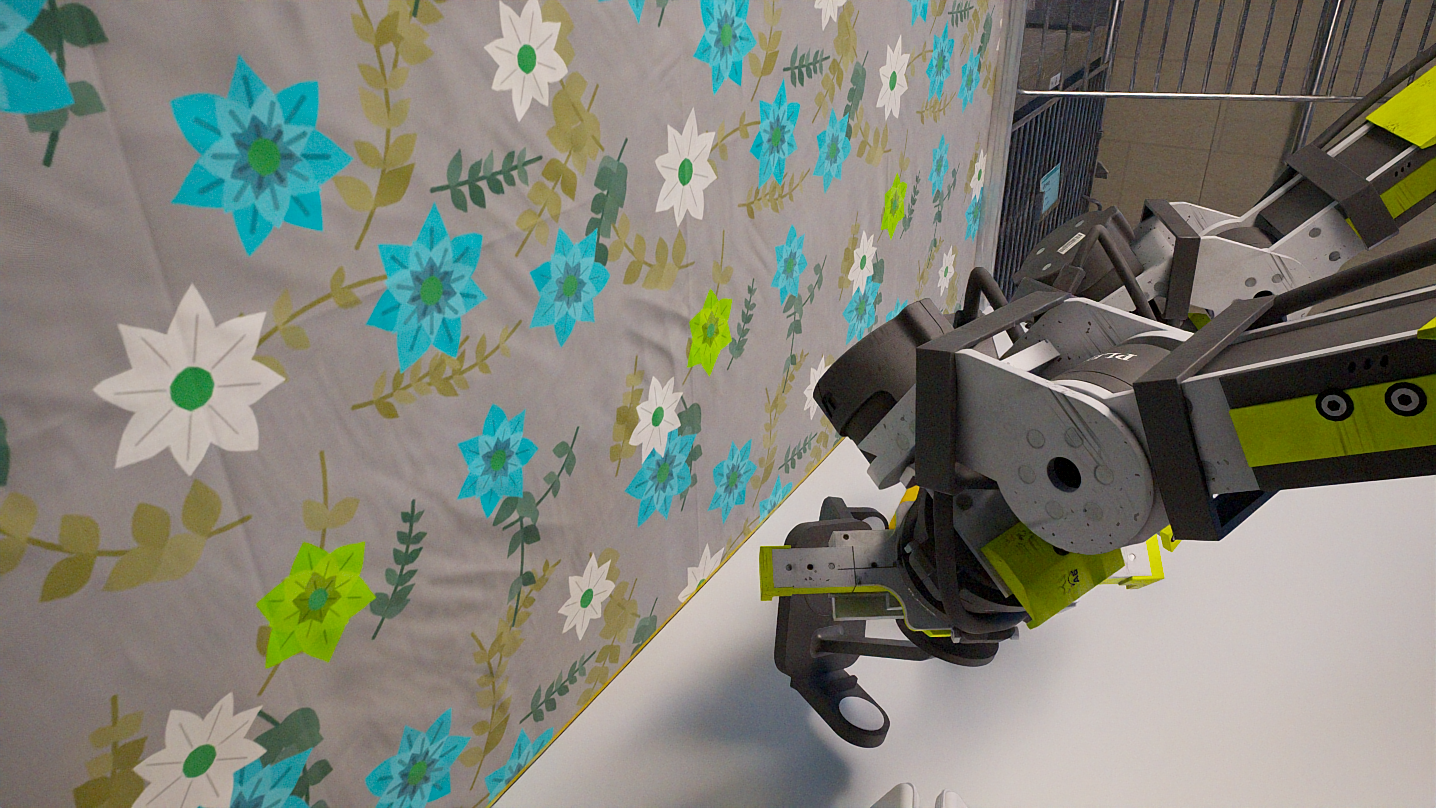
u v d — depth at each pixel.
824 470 0.879
